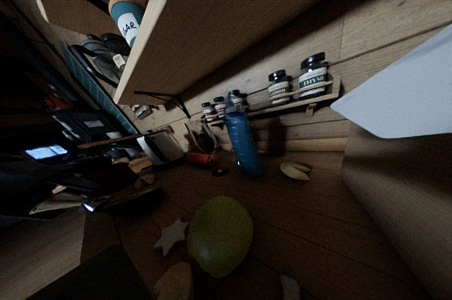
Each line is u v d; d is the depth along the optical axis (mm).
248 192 196
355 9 163
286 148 336
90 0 273
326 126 266
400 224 83
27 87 1450
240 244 87
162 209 202
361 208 128
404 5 145
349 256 92
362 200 128
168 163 433
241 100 298
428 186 64
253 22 182
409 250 78
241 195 193
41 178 149
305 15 188
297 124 297
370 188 113
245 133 182
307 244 106
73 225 1189
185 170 370
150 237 151
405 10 146
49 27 721
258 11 165
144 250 135
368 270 83
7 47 1225
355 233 106
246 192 197
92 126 905
